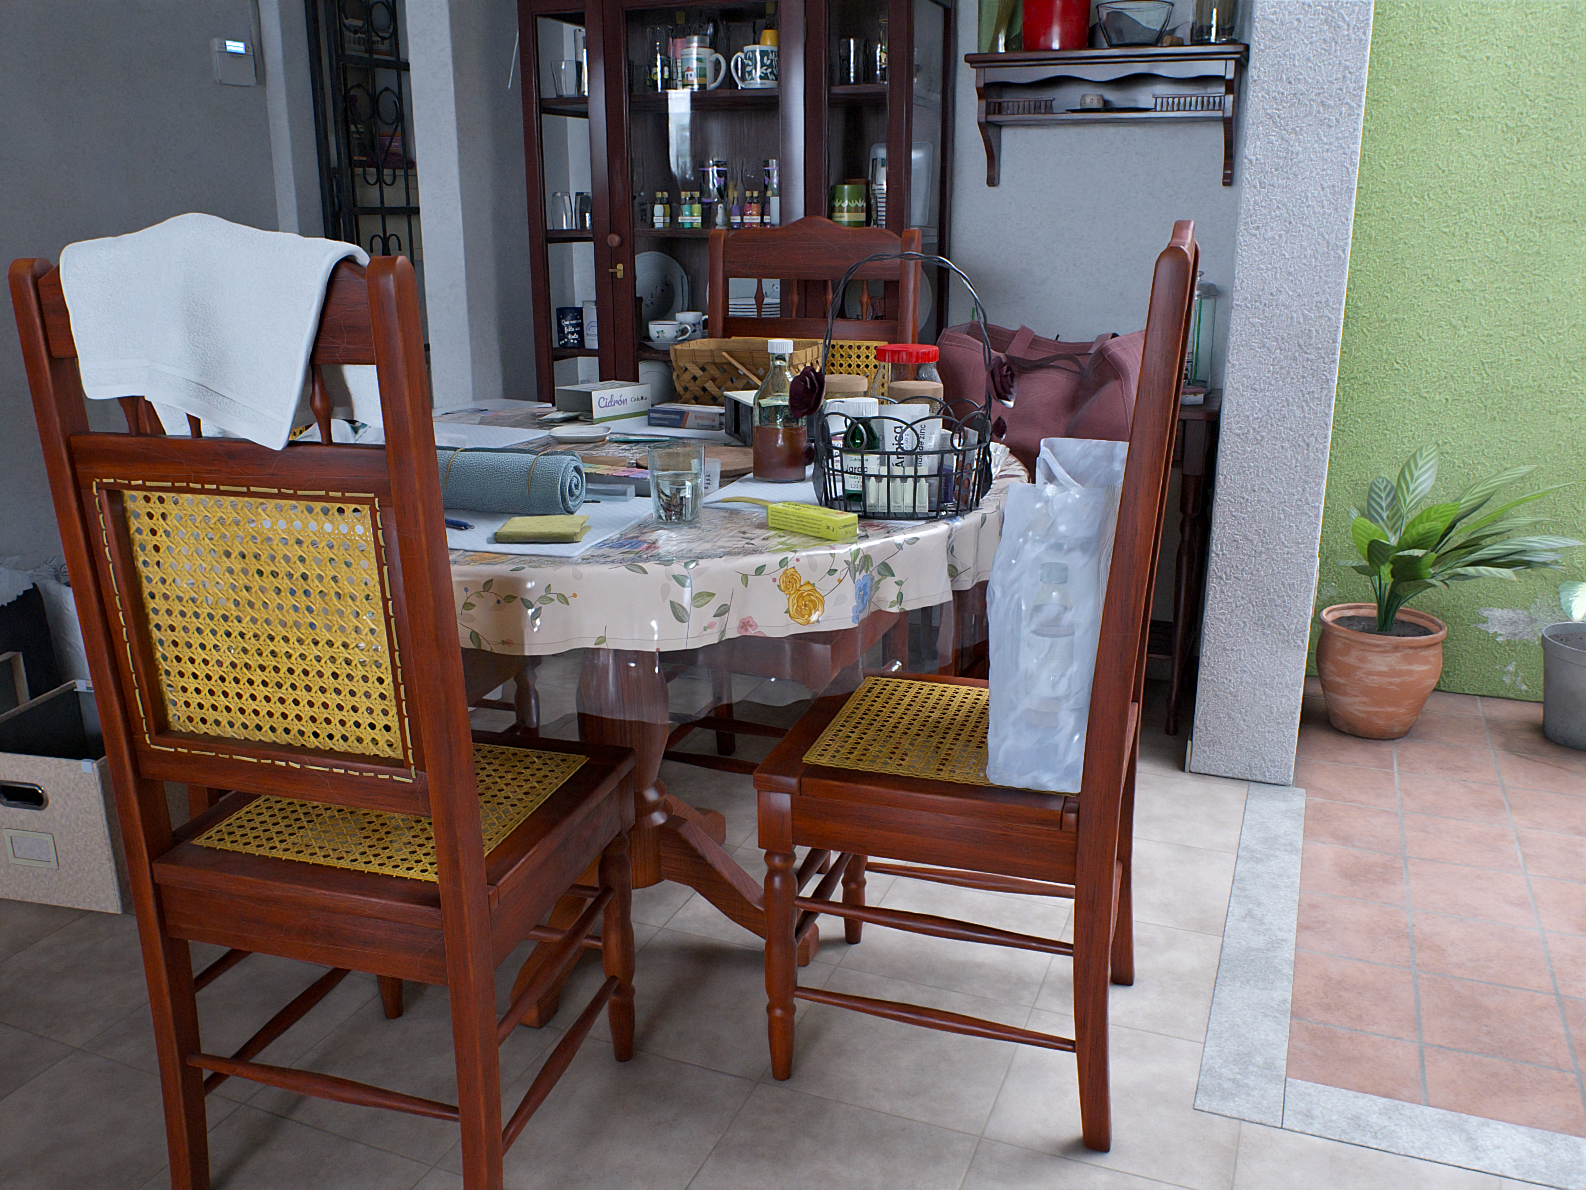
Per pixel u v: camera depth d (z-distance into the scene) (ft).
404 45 14.436
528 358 11.210
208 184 12.265
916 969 6.612
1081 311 10.159
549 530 4.816
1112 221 9.898
